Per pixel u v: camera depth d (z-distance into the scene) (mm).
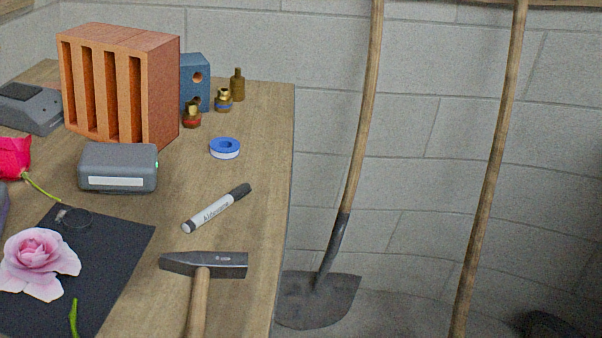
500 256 893
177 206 549
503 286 913
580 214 793
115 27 755
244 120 782
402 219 995
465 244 925
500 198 854
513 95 683
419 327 937
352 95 985
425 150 923
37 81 1027
